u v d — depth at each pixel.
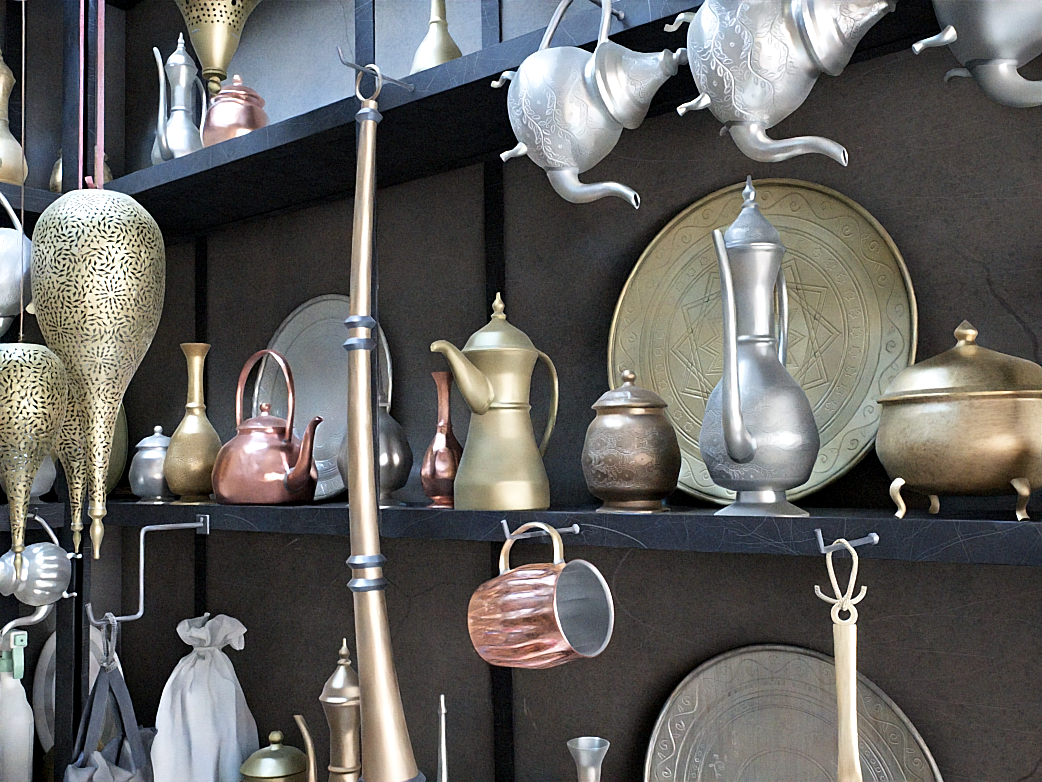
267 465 1.279
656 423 0.964
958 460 0.729
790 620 1.015
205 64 1.096
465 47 1.328
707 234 1.088
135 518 1.372
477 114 1.125
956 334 0.791
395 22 1.413
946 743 0.918
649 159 1.142
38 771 1.663
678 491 1.101
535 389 1.230
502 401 1.033
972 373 0.739
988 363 0.742
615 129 0.841
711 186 1.092
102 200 1.218
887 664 0.954
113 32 1.846
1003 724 0.889
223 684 1.405
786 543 0.790
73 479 1.323
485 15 1.301
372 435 1.009
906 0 0.865
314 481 1.329
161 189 1.391
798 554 0.783
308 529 1.147
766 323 0.872
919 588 0.938
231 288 1.627
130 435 1.796
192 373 1.445
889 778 0.939
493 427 1.028
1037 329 0.885
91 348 1.310
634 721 1.123
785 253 1.028
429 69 1.058
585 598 0.876
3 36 1.690
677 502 1.101
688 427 1.071
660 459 0.953
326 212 1.489
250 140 1.247
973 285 0.920
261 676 1.537
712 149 1.093
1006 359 0.748
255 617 1.552
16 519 1.161
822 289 0.998
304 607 1.481
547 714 1.198
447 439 1.162
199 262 1.677
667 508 0.981
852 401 0.964
